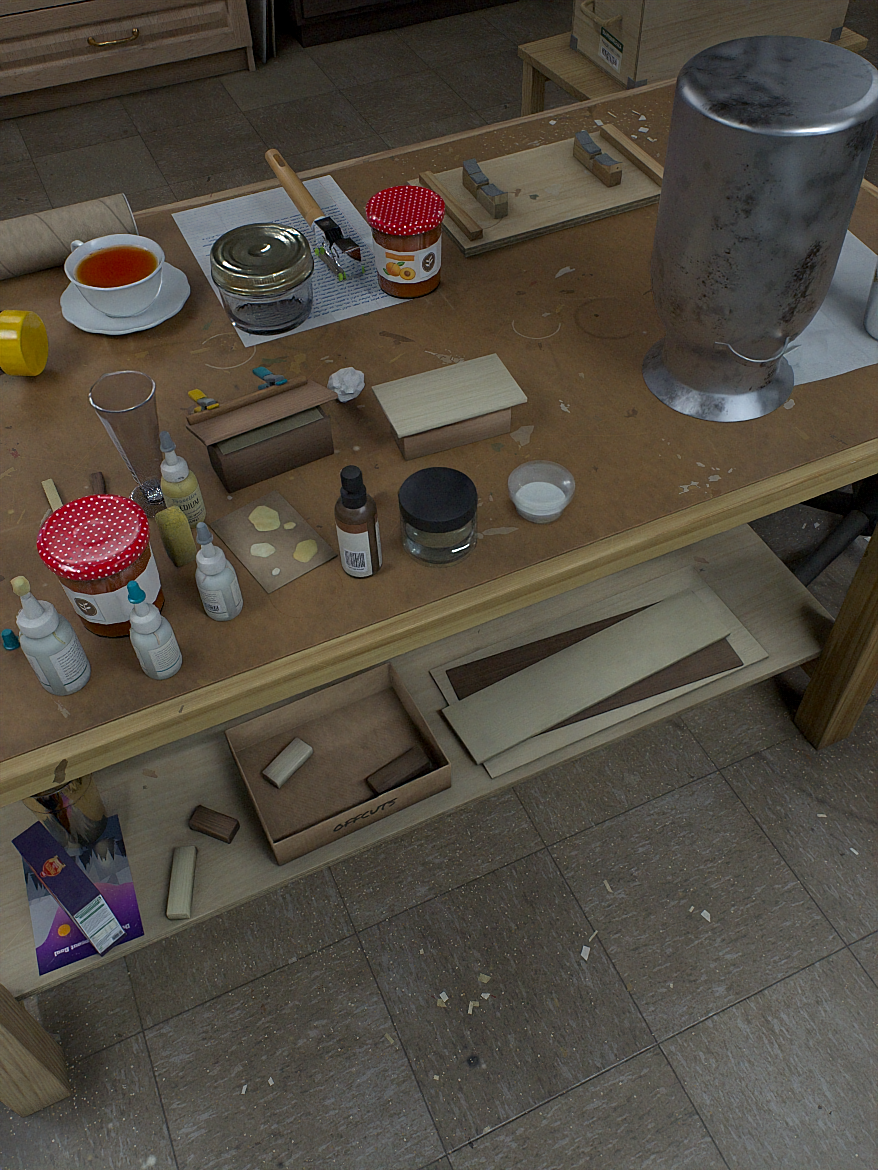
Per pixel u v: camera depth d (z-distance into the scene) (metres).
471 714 1.477
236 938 1.485
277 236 1.126
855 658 1.481
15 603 0.902
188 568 0.924
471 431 1.009
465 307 1.167
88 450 1.027
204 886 1.339
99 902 1.214
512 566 0.917
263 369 1.060
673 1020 1.400
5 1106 1.353
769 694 1.731
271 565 0.921
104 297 1.114
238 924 1.498
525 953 1.462
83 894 1.199
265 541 0.940
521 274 1.205
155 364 1.112
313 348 1.125
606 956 1.457
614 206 1.273
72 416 1.060
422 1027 1.401
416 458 1.009
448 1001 1.422
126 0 2.969
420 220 1.105
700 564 1.672
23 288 1.207
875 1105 1.331
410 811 1.401
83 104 3.143
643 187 1.299
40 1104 1.335
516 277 1.202
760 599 1.623
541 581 0.911
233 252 1.108
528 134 1.416
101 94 3.153
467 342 1.126
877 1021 1.395
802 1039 1.382
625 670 1.520
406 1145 1.311
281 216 1.296
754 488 0.973
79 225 1.199
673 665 1.534
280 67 3.280
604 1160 1.296
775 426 1.027
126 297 1.118
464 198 1.292
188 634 0.876
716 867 1.538
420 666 1.555
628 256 1.224
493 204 1.248
